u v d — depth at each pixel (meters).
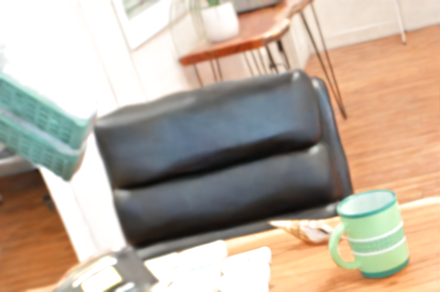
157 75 3.588
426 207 1.555
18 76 0.280
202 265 1.511
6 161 5.244
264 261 1.480
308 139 1.918
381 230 1.307
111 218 3.158
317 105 1.938
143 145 1.922
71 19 2.881
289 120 1.904
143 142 1.921
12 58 0.281
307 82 1.914
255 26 4.133
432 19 7.126
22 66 0.281
